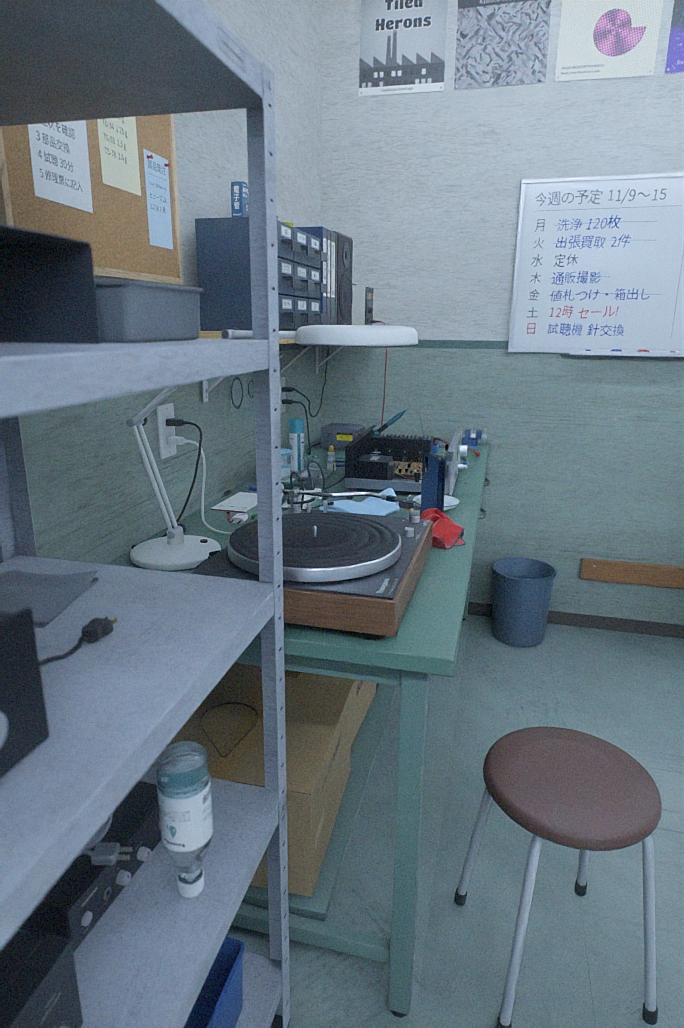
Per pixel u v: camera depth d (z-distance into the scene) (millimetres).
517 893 1443
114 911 821
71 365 445
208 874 877
